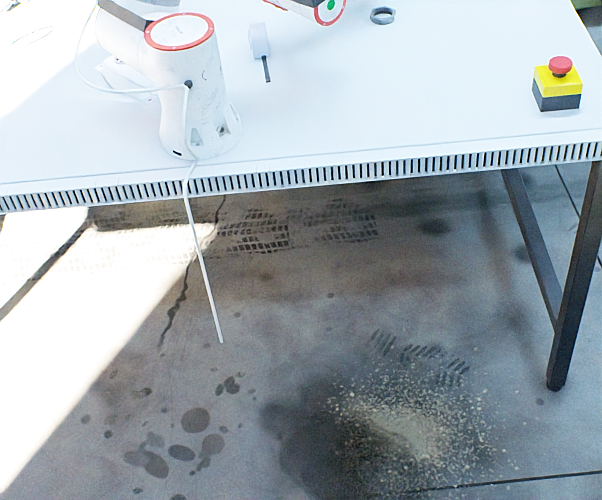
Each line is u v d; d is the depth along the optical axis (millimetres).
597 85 1452
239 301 2237
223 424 1959
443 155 1360
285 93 1525
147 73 1356
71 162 1435
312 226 2423
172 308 2242
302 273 2290
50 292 2329
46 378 2109
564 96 1388
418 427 1903
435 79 1512
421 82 1510
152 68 1329
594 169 1470
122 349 2155
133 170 1403
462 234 2341
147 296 2283
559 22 1612
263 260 2341
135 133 1479
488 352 2037
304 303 2210
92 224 2522
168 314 2227
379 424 1918
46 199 1405
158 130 1479
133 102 1551
